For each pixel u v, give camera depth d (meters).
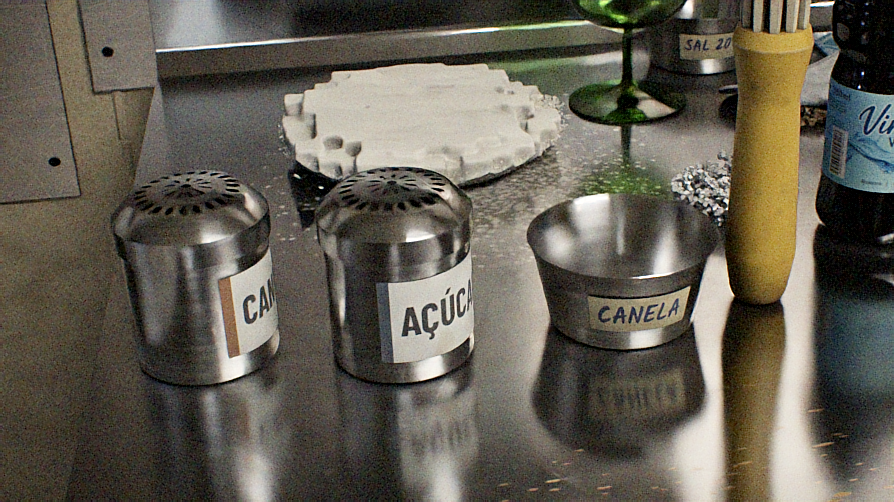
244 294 0.576
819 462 0.521
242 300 0.576
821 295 0.637
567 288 0.588
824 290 0.641
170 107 0.893
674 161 0.783
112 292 0.666
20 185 1.004
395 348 0.572
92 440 0.553
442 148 0.743
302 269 0.681
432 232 0.553
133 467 0.535
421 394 0.575
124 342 0.622
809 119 0.816
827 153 0.678
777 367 0.583
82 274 1.046
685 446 0.534
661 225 0.641
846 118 0.657
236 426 0.558
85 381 1.087
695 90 0.884
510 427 0.550
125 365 0.604
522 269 0.672
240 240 0.564
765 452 0.529
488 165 0.735
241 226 0.564
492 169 0.737
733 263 0.621
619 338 0.594
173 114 0.881
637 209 0.644
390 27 0.965
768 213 0.602
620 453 0.532
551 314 0.616
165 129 0.858
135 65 0.976
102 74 0.976
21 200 1.009
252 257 0.575
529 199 0.744
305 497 0.514
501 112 0.795
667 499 0.505
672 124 0.833
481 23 0.972
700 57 0.899
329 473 0.527
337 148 0.763
